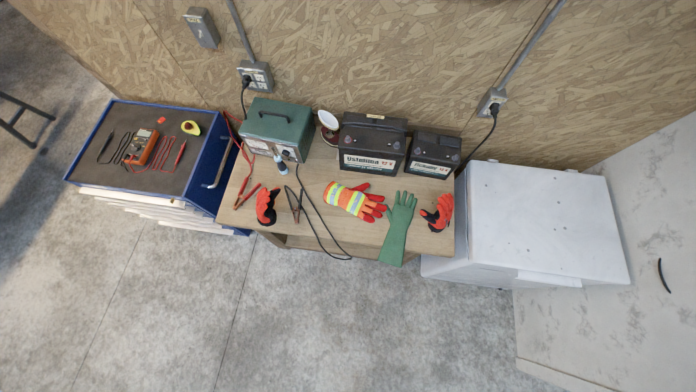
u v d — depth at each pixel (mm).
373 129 1010
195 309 1723
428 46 818
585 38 728
